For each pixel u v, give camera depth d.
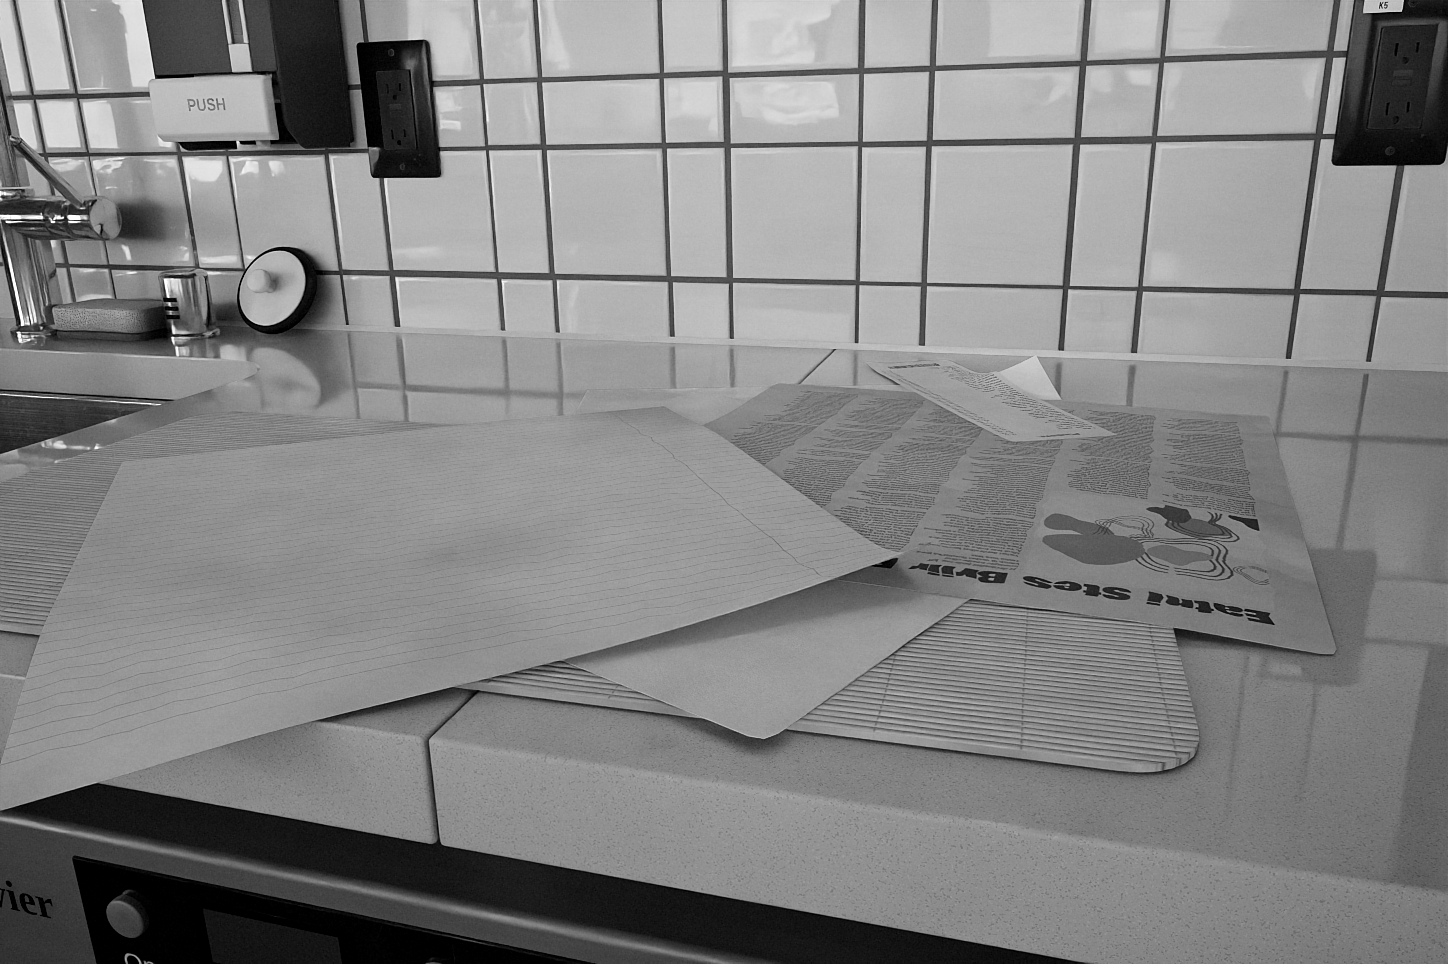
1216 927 0.286
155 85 0.925
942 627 0.406
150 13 0.923
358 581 0.455
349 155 1.020
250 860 0.397
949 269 0.896
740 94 0.902
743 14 0.883
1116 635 0.397
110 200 1.032
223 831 0.413
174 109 0.926
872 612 0.417
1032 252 0.873
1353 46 0.767
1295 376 0.805
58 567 0.480
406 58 0.970
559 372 0.866
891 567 0.458
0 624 0.424
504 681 0.372
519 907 0.370
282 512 0.540
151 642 0.405
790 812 0.314
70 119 1.097
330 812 0.366
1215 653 0.389
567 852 0.341
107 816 0.424
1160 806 0.303
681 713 0.353
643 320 0.985
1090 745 0.327
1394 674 0.372
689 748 0.336
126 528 0.524
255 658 0.392
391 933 0.382
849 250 0.914
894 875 0.310
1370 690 0.362
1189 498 0.539
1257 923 0.283
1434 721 0.343
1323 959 0.280
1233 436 0.653
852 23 0.862
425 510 0.538
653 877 0.335
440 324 1.045
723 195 0.931
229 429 0.702
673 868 0.331
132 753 0.346
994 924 0.305
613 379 0.838
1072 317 0.879
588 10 0.918
